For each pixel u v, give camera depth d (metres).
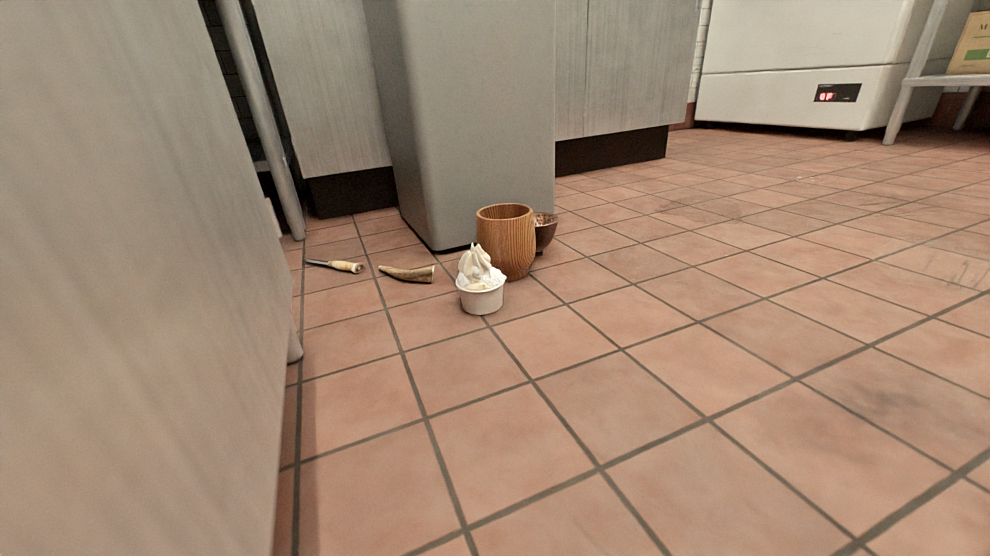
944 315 0.599
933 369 0.503
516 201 0.976
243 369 0.247
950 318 0.592
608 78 1.419
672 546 0.343
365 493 0.411
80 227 0.128
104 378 0.121
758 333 0.596
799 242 0.868
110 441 0.117
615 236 0.982
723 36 2.122
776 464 0.404
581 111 1.432
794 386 0.496
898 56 1.574
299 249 1.076
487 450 0.446
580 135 1.470
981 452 0.398
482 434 0.467
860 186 1.181
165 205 0.196
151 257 0.169
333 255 1.017
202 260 0.225
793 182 1.271
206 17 1.428
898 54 1.569
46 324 0.104
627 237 0.970
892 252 0.793
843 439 0.423
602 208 1.187
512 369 0.566
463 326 0.676
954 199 1.026
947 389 0.472
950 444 0.408
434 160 0.853
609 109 1.471
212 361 0.203
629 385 0.520
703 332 0.608
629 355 0.574
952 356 0.521
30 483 0.089
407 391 0.543
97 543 0.103
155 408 0.143
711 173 1.451
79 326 0.116
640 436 0.447
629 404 0.491
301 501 0.408
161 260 0.177
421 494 0.405
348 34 1.076
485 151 0.892
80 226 0.128
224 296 0.246
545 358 0.583
